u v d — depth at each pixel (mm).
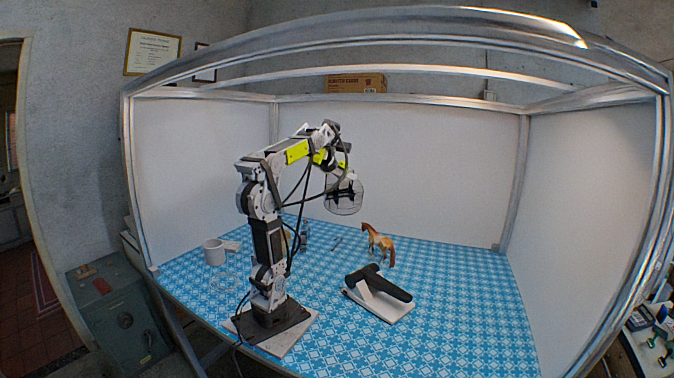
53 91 674
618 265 221
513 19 193
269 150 580
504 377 379
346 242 1192
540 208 689
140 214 720
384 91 1556
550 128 639
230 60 384
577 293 341
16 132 483
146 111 727
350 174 854
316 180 1415
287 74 750
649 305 282
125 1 918
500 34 206
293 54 1911
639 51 1033
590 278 307
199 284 770
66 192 850
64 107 770
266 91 2088
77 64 778
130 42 1074
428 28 241
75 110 847
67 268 819
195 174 996
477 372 422
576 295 342
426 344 555
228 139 1156
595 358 175
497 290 747
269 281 570
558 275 461
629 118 219
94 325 669
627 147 233
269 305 570
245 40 349
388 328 632
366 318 680
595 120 353
